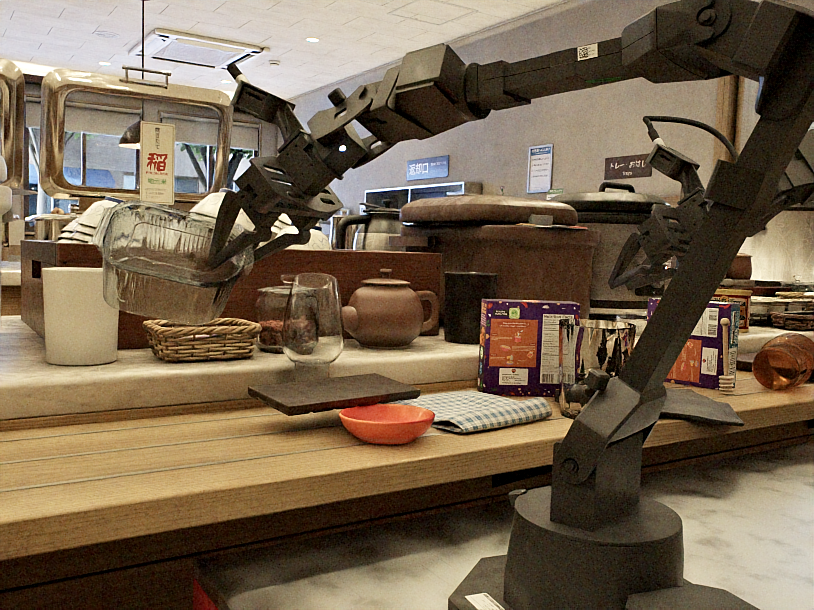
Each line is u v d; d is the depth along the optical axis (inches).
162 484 24.19
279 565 25.59
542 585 20.88
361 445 29.67
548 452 31.72
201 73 295.48
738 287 74.03
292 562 25.86
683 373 45.71
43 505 21.98
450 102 24.08
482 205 51.45
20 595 30.99
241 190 25.66
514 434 32.23
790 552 28.15
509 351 40.19
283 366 36.57
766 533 30.01
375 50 252.14
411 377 40.55
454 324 46.65
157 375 33.31
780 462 40.51
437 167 244.65
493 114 220.92
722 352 44.08
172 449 28.25
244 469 26.06
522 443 30.92
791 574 26.19
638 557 20.21
